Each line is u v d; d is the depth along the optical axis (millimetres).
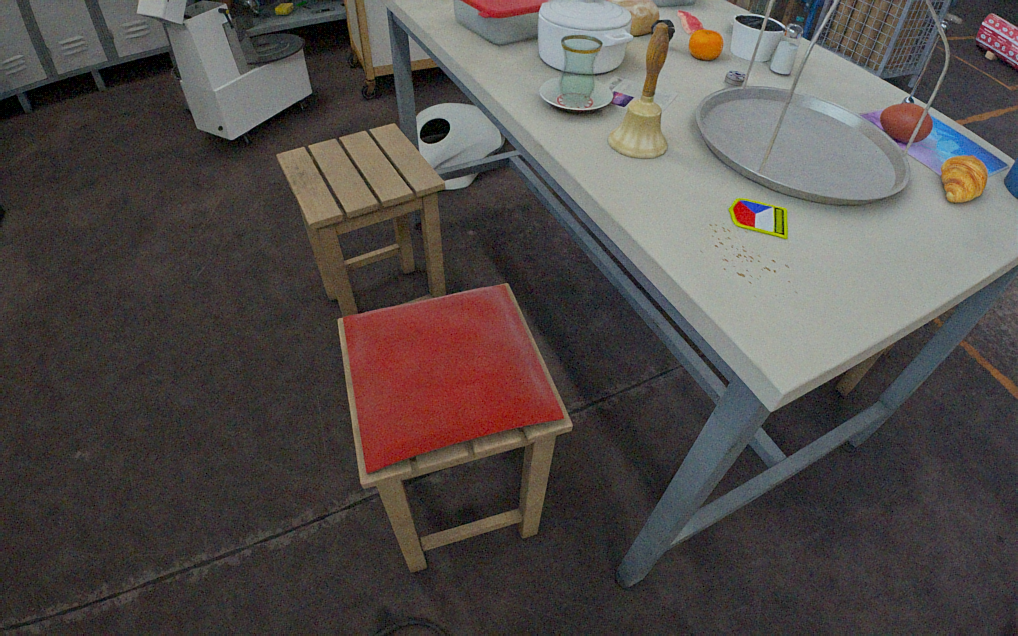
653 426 1262
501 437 724
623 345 1430
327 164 1176
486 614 978
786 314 507
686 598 999
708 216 611
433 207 1183
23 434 1191
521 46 947
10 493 1083
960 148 760
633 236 584
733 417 549
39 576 966
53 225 1754
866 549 1055
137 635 914
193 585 988
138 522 1067
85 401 1267
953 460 1193
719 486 1160
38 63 2255
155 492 1116
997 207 654
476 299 858
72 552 1009
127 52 2439
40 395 1271
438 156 1865
